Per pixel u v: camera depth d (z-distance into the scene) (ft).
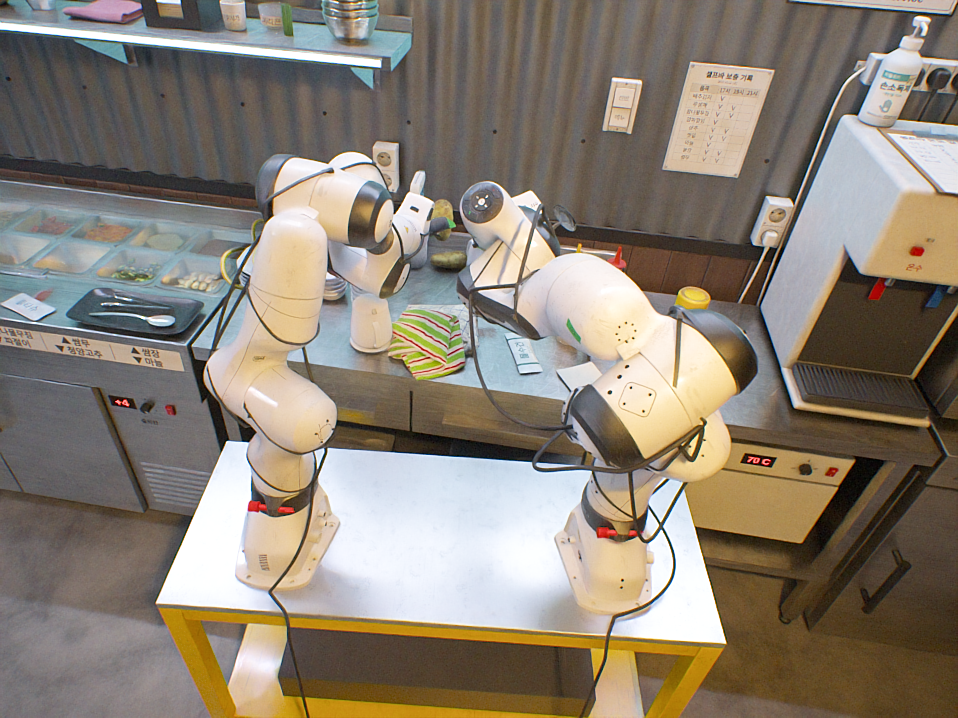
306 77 5.524
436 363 4.817
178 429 5.711
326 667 4.859
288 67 5.465
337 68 5.444
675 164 5.428
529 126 5.450
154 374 5.210
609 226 5.997
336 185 3.170
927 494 4.919
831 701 5.886
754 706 5.819
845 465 5.318
